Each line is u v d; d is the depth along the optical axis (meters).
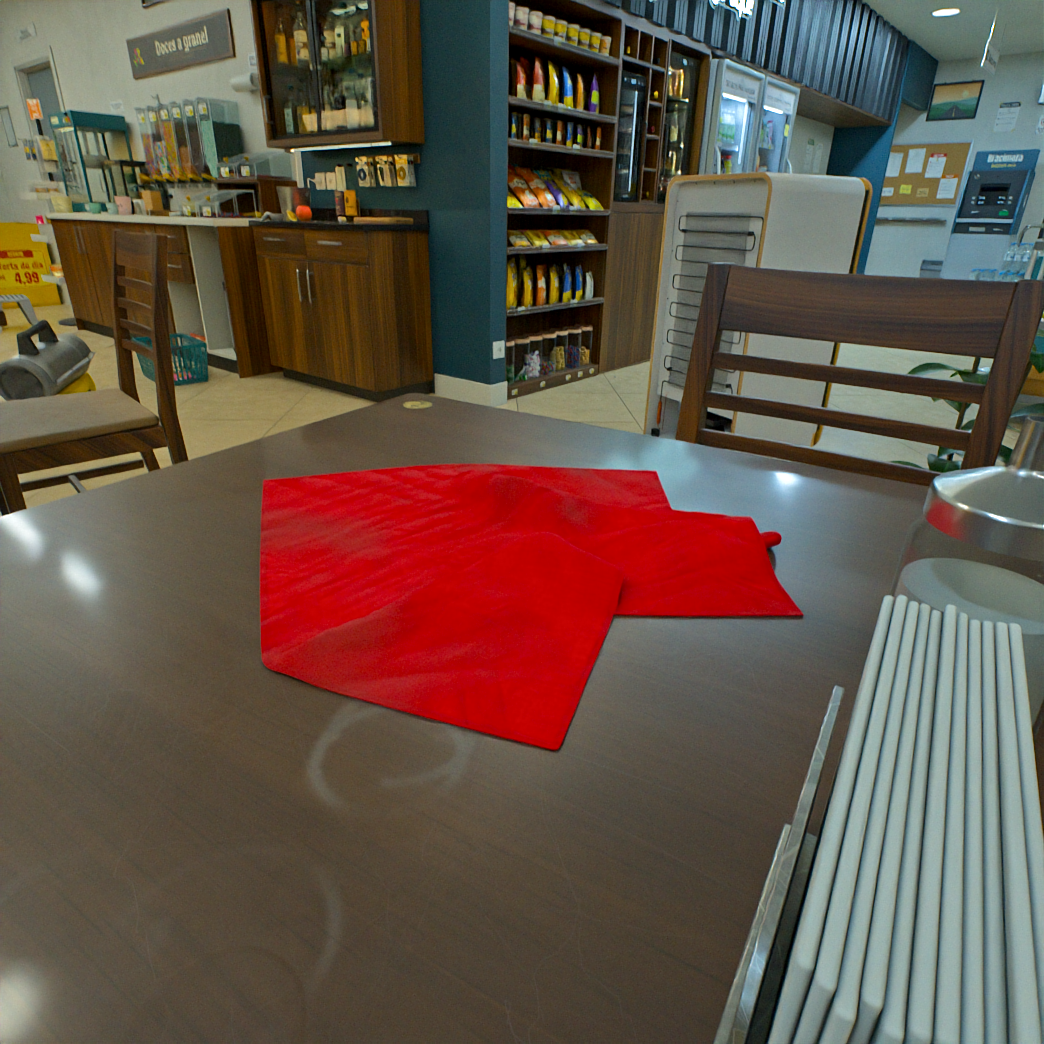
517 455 0.647
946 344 0.855
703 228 2.647
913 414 3.664
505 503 0.509
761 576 0.433
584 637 0.369
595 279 4.219
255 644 0.360
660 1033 0.192
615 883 0.235
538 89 3.337
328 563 0.441
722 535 0.459
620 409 3.657
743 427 2.687
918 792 0.141
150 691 0.324
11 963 0.207
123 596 0.402
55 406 1.838
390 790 0.271
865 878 0.122
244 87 3.992
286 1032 0.191
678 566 0.429
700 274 2.725
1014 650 0.187
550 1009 0.197
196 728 0.301
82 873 0.235
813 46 5.513
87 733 0.297
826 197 2.451
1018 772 0.145
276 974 0.205
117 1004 0.197
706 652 0.360
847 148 8.009
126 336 1.994
